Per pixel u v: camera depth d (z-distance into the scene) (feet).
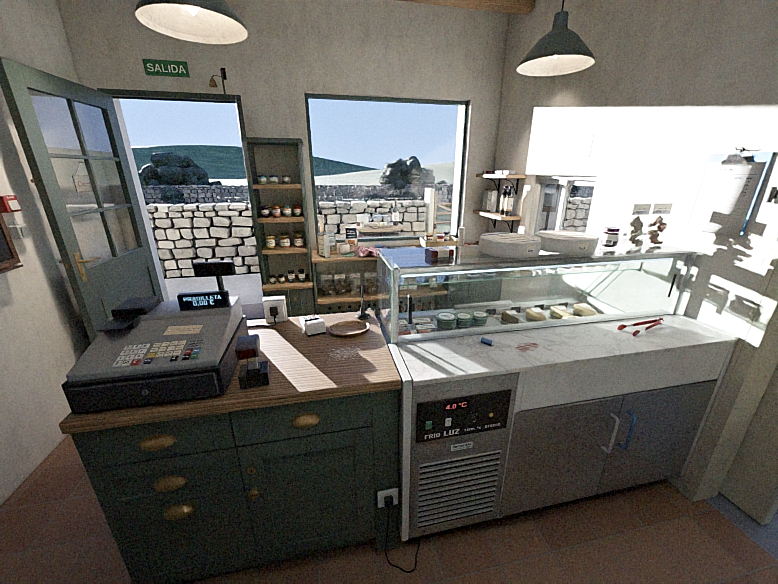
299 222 10.106
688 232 5.266
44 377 6.412
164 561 3.938
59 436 6.659
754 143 4.396
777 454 4.850
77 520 5.180
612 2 6.278
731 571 4.543
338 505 4.246
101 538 4.927
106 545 4.835
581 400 4.435
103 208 7.665
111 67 8.015
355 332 4.761
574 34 3.948
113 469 3.370
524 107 9.116
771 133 4.226
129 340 3.489
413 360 4.095
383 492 4.286
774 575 4.500
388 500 4.252
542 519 5.216
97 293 7.336
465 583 4.402
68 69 7.651
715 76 4.766
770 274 4.318
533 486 4.794
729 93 4.621
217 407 3.340
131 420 3.189
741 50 4.459
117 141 8.291
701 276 5.129
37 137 6.016
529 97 8.876
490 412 4.128
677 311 5.456
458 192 11.201
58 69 7.346
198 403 3.325
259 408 3.500
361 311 5.252
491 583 4.403
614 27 6.275
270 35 8.475
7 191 5.932
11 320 5.829
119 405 3.179
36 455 6.121
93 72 7.974
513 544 4.865
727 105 4.653
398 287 4.224
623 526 5.117
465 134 10.577
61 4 7.472
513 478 4.637
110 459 3.326
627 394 4.593
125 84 8.177
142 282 9.018
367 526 4.454
